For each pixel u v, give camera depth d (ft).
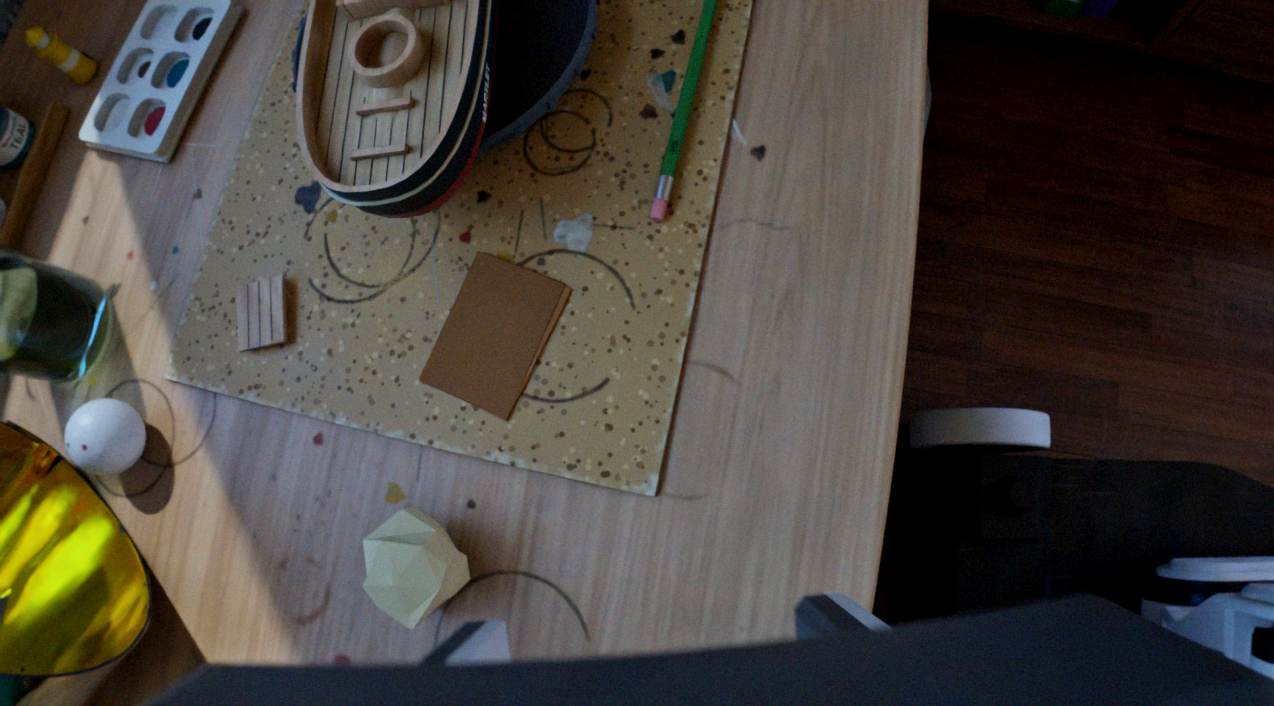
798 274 1.070
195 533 1.077
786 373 1.040
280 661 1.018
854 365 1.033
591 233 1.106
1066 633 0.170
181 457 1.108
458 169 0.989
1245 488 2.627
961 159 3.651
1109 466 2.721
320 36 1.007
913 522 3.286
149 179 1.242
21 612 1.064
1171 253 3.424
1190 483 2.663
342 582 1.037
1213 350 3.291
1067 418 3.308
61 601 1.066
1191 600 2.105
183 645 1.038
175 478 1.101
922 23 1.145
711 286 1.079
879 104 1.118
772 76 1.147
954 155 3.659
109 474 1.038
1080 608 0.185
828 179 1.098
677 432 1.037
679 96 1.144
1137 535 2.646
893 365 1.027
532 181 1.136
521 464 1.040
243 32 1.295
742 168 1.116
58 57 1.235
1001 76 3.735
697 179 1.109
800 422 1.023
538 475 1.044
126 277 1.199
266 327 1.106
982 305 3.473
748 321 1.062
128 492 1.105
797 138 1.118
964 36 3.811
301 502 1.070
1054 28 3.294
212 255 1.175
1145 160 3.548
